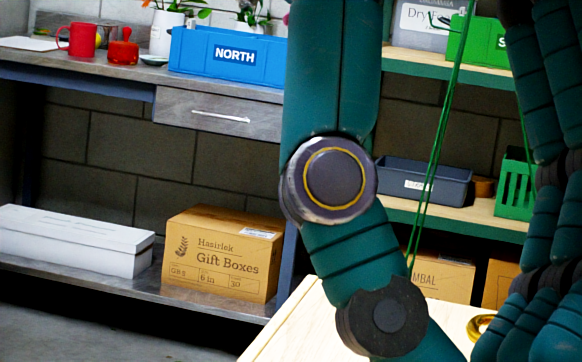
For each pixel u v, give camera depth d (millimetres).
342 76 395
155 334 3301
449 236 3435
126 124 3627
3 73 3102
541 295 406
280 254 3223
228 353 3228
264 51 2950
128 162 3651
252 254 3129
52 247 3257
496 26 2891
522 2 457
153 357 3117
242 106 2924
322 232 390
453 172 3226
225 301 3135
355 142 393
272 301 3192
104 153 3666
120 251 3206
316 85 396
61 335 3184
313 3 403
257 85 2976
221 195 3593
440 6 3154
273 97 2886
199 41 2999
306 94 397
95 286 3151
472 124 3352
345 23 399
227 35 2973
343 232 388
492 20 3069
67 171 3712
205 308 3080
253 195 3566
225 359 3178
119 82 3020
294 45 406
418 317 387
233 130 2942
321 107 393
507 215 2998
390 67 2929
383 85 3396
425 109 3378
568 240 408
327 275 392
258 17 3451
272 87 2965
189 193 3619
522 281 446
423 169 3245
